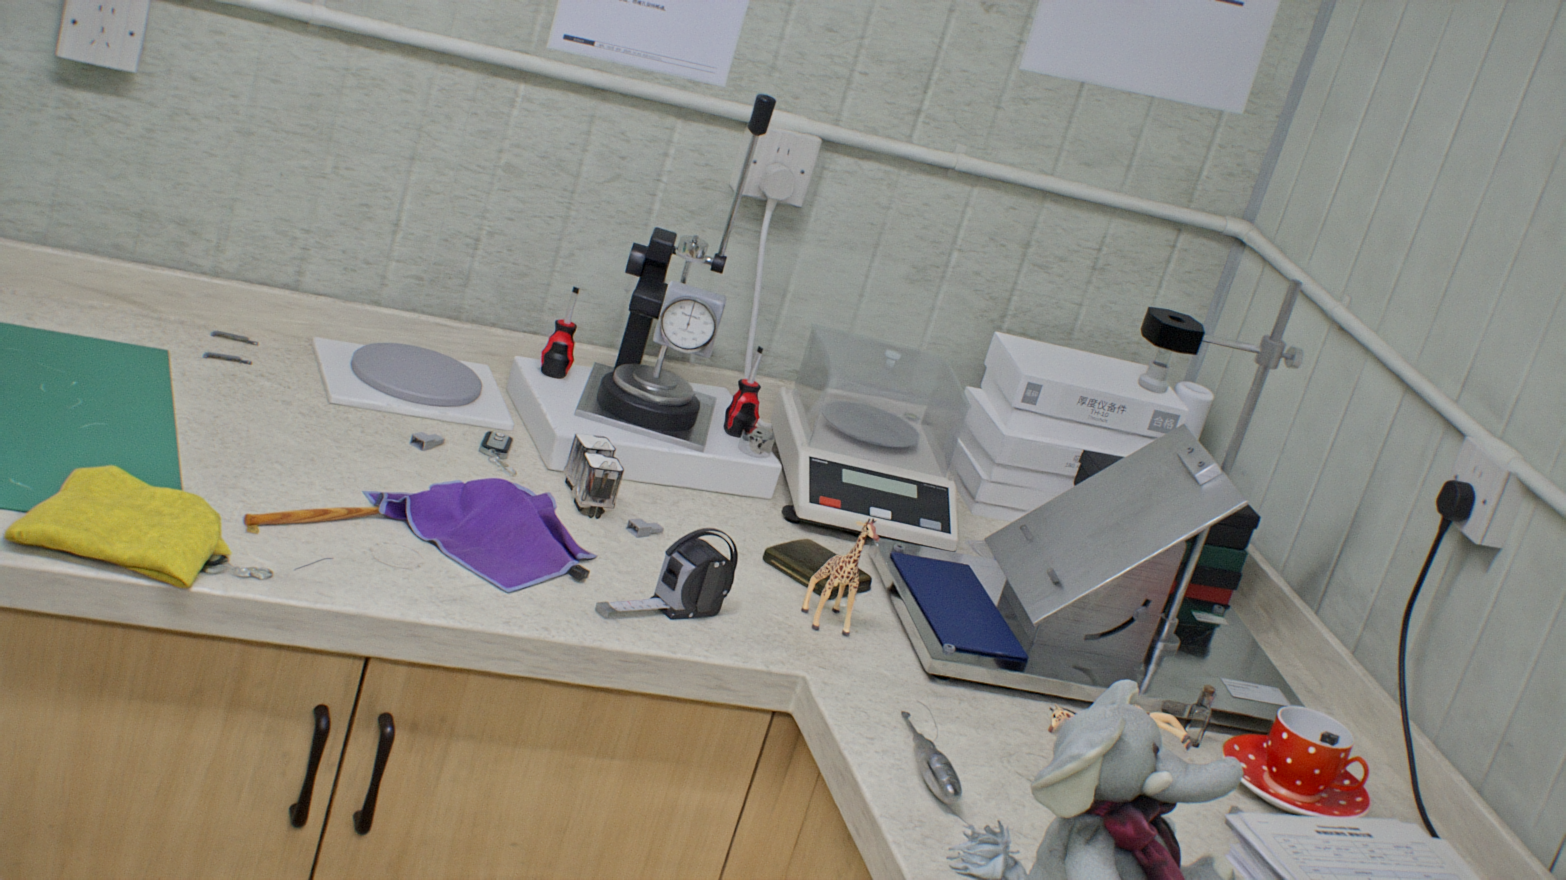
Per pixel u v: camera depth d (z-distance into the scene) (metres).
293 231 2.851
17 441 2.417
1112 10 2.986
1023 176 3.028
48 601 2.222
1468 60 2.756
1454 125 2.762
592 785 2.475
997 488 2.968
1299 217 3.041
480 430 2.785
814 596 2.628
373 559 2.409
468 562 2.456
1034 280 3.113
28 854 2.352
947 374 3.138
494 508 2.514
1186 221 3.110
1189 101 3.062
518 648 2.360
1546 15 2.634
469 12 2.796
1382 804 2.555
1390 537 2.748
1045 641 2.605
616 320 2.996
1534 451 2.533
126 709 2.314
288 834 2.412
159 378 2.655
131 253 2.816
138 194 2.790
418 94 2.821
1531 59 2.646
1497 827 2.464
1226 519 2.868
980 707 2.494
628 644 2.398
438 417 2.773
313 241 2.862
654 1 2.842
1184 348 2.534
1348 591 2.809
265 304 2.861
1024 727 2.480
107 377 2.619
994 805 2.308
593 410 2.791
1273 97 3.089
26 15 2.679
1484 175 2.692
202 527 2.291
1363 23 2.975
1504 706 2.511
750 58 2.900
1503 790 2.491
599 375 2.899
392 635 2.321
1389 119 2.887
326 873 2.441
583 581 2.499
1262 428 3.042
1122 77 3.026
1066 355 3.044
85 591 2.227
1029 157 3.041
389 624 2.316
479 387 2.840
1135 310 3.166
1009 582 2.631
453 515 2.514
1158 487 2.637
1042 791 2.077
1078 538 2.634
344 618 2.302
